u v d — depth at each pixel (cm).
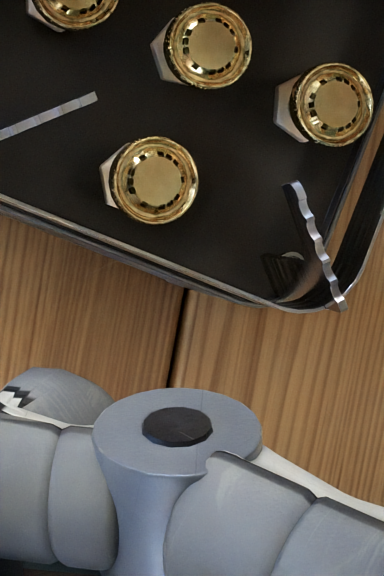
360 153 34.5
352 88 32.5
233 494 10.9
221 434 11.7
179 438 11.6
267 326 40.6
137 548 11.6
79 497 11.5
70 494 11.5
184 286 37.0
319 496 11.1
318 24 34.2
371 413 42.1
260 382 40.7
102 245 32.5
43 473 11.6
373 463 42.3
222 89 33.5
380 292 41.8
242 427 11.8
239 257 34.1
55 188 32.4
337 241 41.1
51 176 32.3
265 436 41.0
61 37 32.0
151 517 11.3
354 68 34.7
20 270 37.9
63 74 32.1
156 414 12.0
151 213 31.1
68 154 32.4
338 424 41.8
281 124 33.8
